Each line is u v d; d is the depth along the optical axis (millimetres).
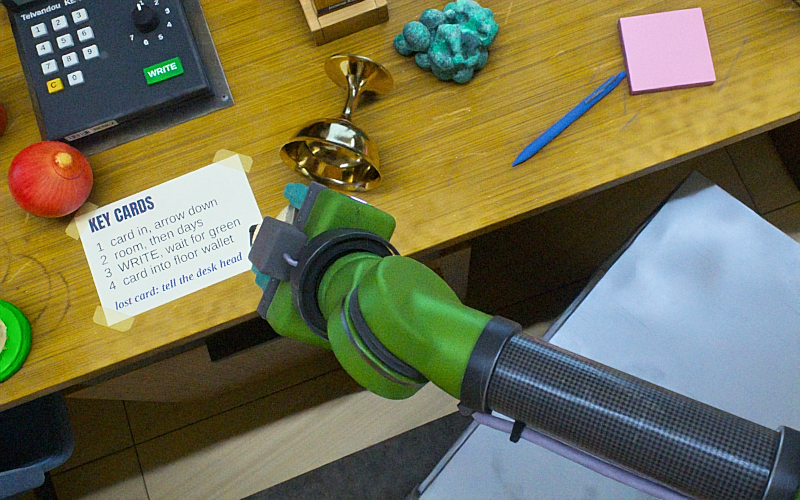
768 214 1473
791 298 854
